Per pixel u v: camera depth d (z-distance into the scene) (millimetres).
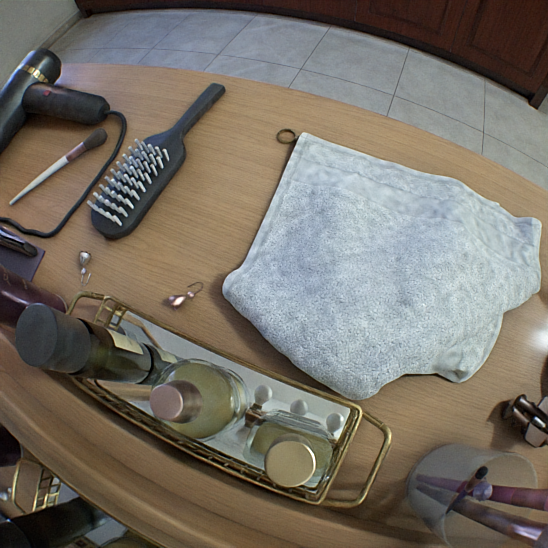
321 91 1385
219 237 345
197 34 1592
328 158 364
